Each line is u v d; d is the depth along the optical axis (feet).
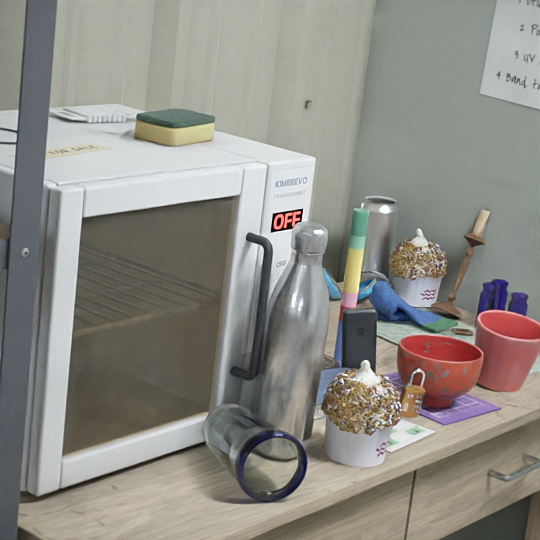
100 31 7.076
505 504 7.314
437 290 8.516
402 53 8.643
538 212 8.200
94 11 7.013
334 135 8.749
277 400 6.020
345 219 9.064
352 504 6.191
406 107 8.676
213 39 7.690
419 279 8.420
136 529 5.337
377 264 8.640
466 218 8.510
